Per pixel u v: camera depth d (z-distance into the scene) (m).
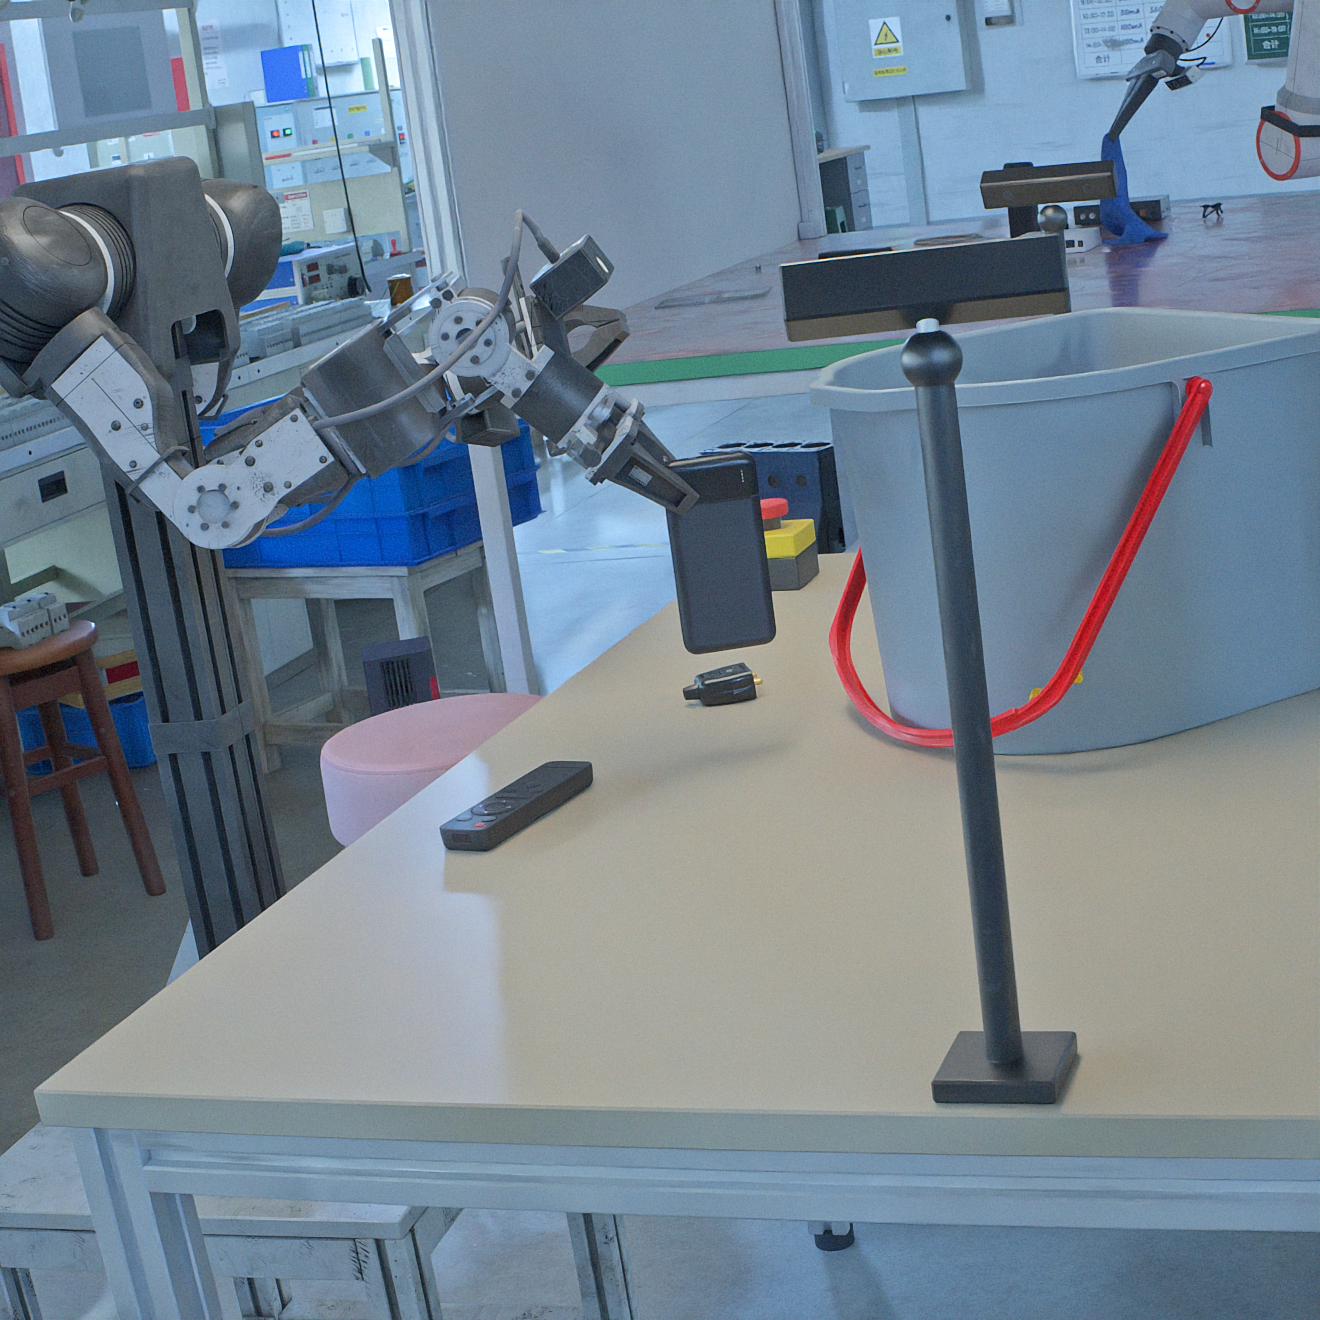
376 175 8.400
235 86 12.923
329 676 4.870
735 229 4.448
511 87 3.430
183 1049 1.307
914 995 1.257
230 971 1.419
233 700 1.862
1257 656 1.664
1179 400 1.559
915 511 1.607
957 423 1.042
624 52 3.891
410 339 5.946
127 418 1.602
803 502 5.909
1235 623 1.646
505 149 3.407
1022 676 1.615
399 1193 1.236
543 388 1.630
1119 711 1.621
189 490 1.604
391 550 4.338
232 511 1.608
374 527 4.340
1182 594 1.613
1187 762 1.580
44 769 4.932
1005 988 1.121
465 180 3.270
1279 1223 1.096
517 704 3.180
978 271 1.012
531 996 1.322
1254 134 14.451
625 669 2.010
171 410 1.649
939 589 1.065
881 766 1.655
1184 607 1.617
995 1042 1.130
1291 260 3.439
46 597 3.924
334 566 4.426
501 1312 2.246
